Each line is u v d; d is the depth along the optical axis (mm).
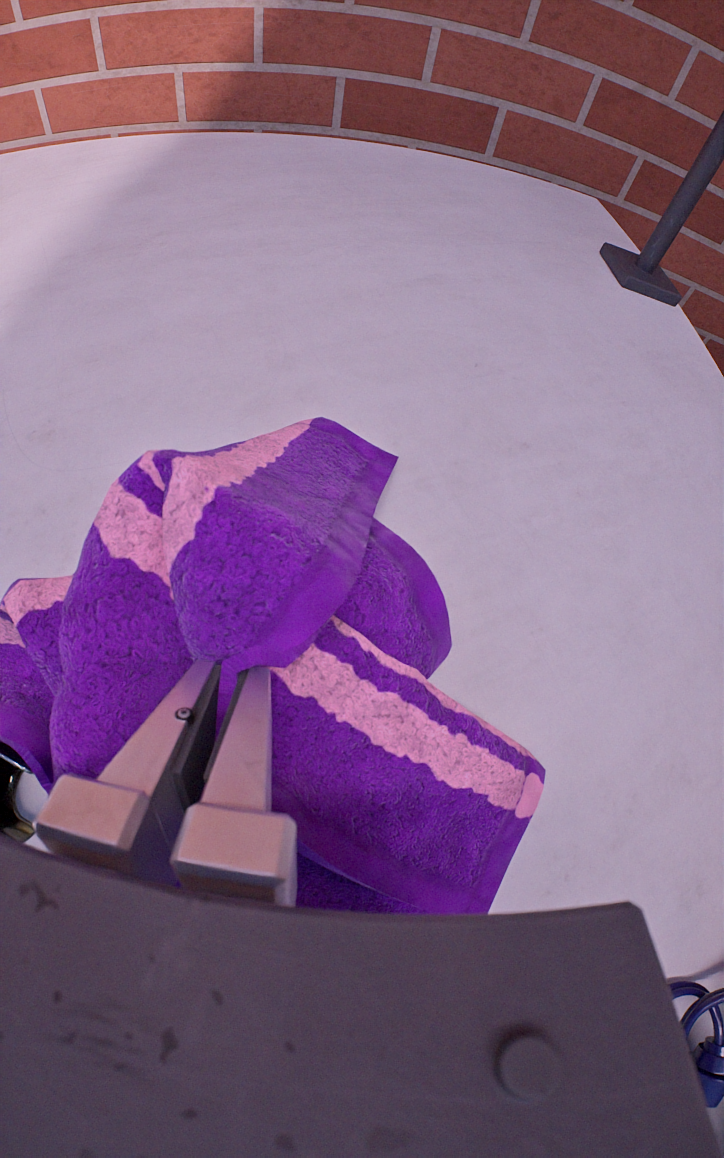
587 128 374
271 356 202
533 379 216
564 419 206
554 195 365
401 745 113
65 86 347
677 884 119
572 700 147
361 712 111
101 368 191
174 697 85
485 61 329
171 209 267
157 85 365
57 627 98
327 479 150
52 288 218
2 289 217
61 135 405
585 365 229
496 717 142
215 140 346
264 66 353
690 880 119
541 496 183
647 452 205
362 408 192
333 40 325
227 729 78
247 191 286
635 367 237
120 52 322
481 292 247
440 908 104
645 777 136
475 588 161
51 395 182
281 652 93
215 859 52
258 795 65
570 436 201
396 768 113
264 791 66
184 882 52
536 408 206
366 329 217
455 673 147
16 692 113
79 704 87
